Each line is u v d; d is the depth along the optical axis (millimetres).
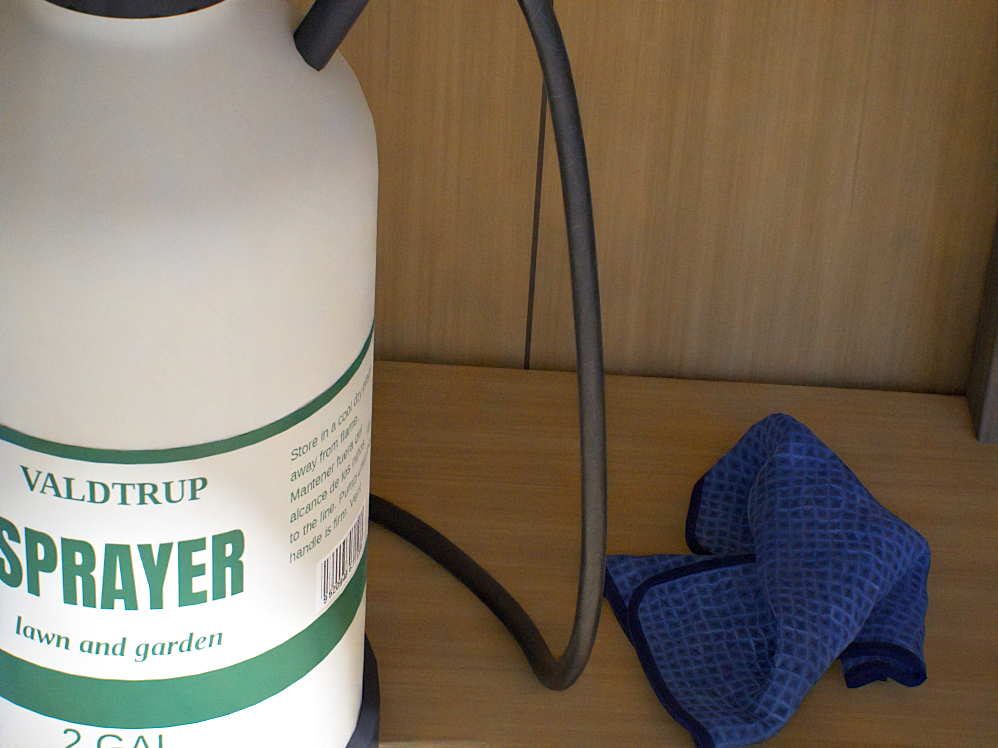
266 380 870
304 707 960
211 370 855
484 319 1297
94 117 835
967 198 1260
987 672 1122
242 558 900
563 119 895
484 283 1286
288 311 863
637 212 1265
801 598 1099
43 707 924
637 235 1271
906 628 1117
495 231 1271
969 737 1087
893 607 1128
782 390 1286
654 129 1241
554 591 1146
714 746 1060
